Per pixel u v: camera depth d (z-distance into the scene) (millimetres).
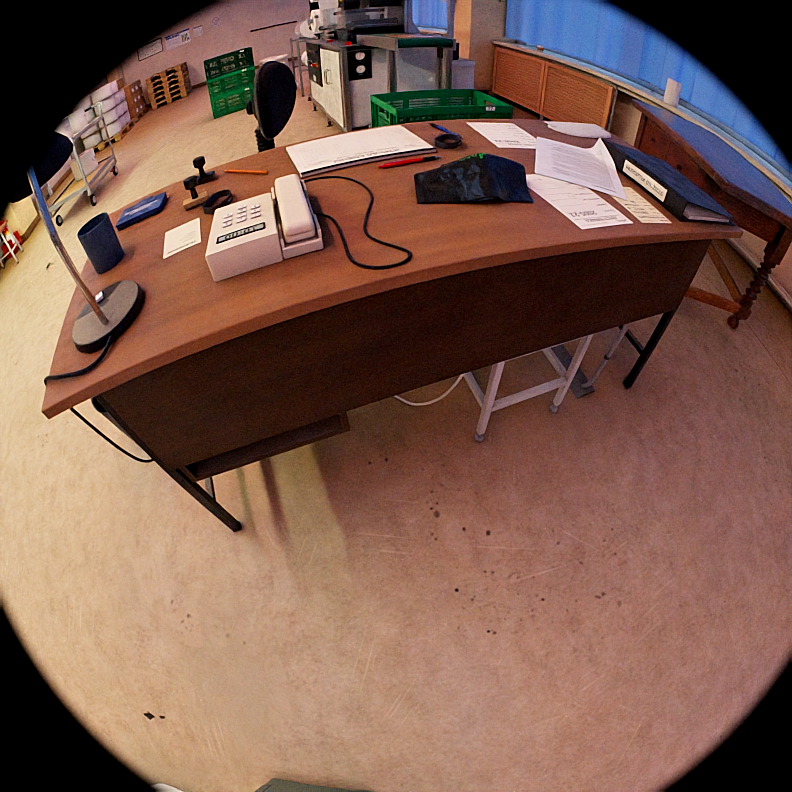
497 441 1248
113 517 1078
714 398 1341
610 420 1287
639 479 1168
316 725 798
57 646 786
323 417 791
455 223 601
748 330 1583
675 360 1441
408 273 532
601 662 873
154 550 1034
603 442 1242
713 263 1892
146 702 761
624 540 1064
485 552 1066
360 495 1156
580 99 2467
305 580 1020
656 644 879
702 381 1386
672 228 654
